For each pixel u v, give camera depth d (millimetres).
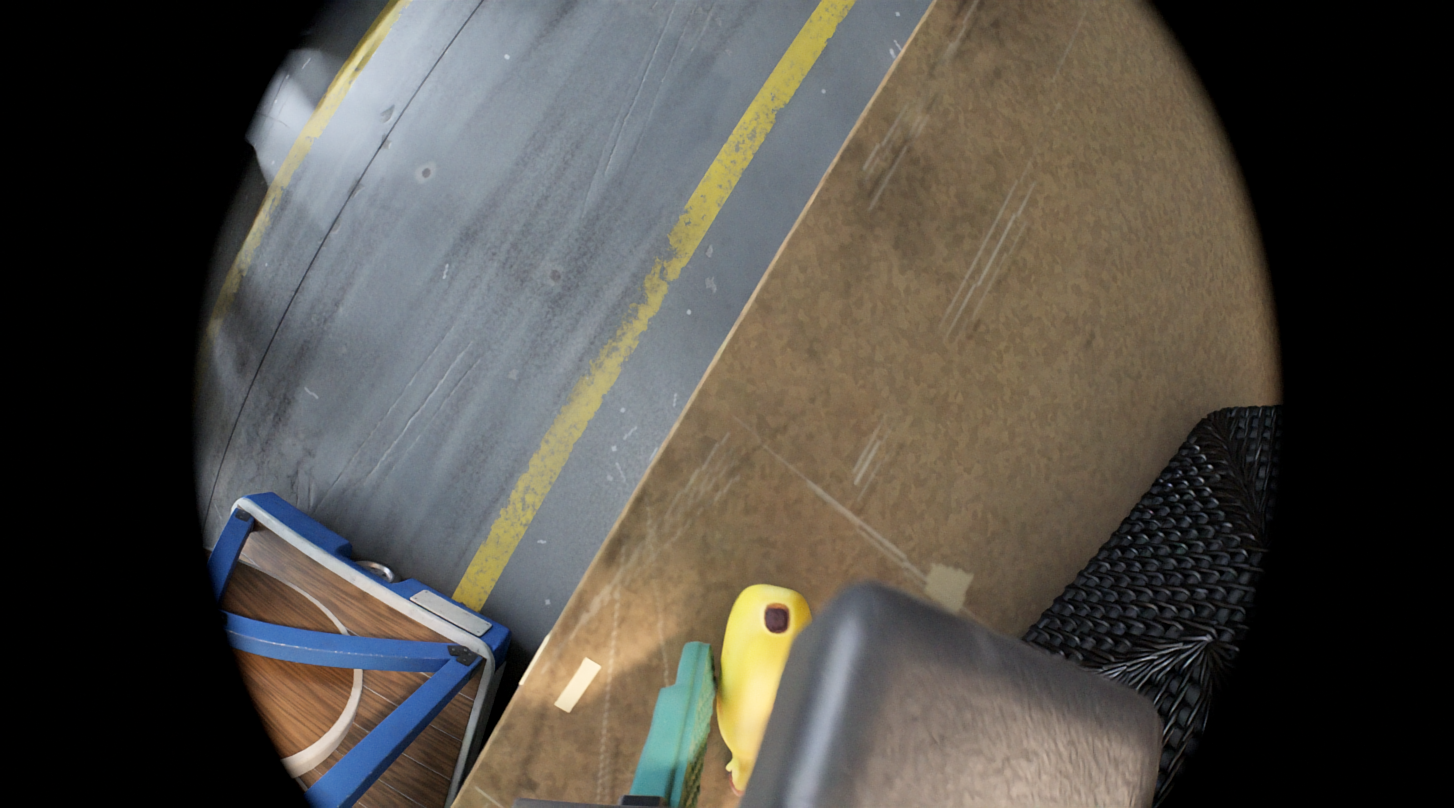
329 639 711
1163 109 225
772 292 209
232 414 1014
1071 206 219
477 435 1053
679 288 1088
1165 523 190
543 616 1053
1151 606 165
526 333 1065
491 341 1060
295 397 1027
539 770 198
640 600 203
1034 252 217
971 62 218
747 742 174
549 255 1072
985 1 219
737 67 1108
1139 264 221
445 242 1059
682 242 1089
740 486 206
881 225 213
